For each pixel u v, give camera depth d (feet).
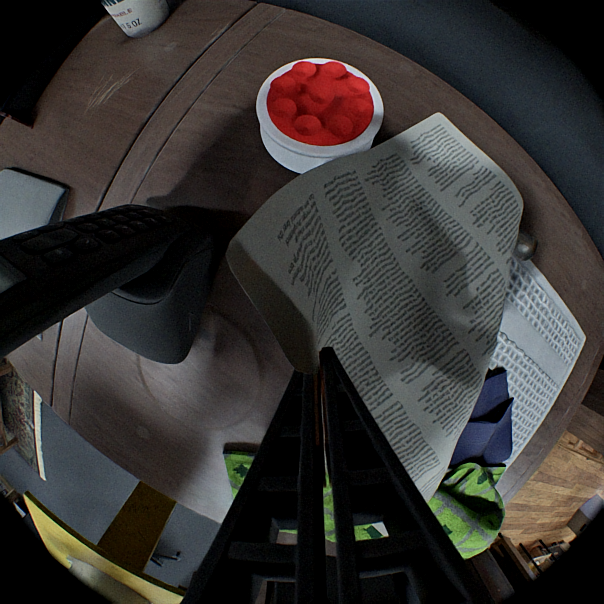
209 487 0.602
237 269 0.187
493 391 0.545
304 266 0.290
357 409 0.192
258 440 0.580
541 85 0.315
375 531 0.503
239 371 0.556
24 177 0.434
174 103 0.471
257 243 0.213
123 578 0.579
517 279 0.535
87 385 0.555
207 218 0.513
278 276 0.236
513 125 0.502
